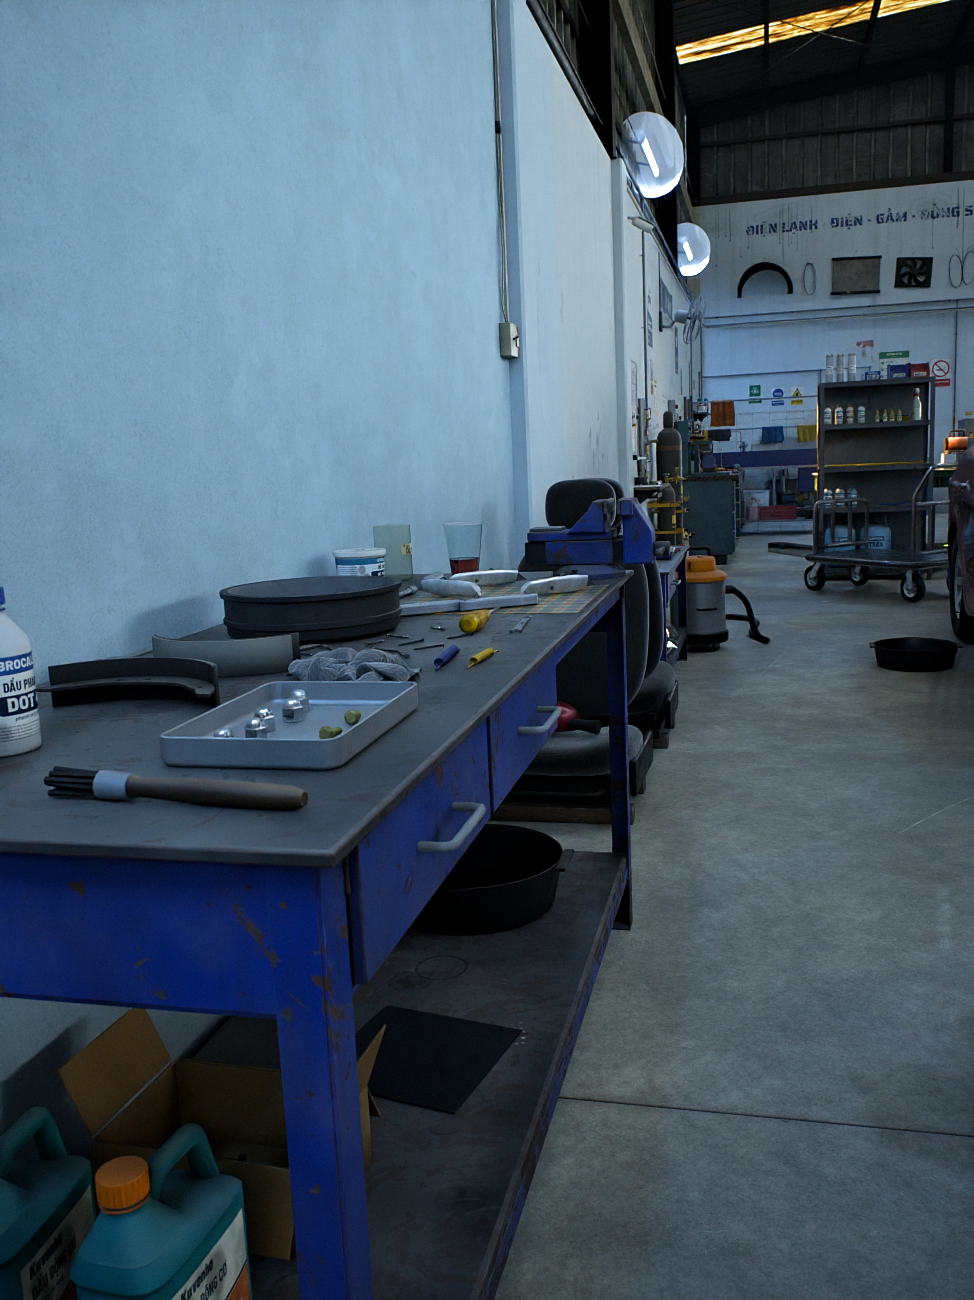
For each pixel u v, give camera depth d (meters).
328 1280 0.889
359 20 2.736
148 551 1.795
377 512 2.854
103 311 1.675
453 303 3.554
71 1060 1.456
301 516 2.387
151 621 1.804
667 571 4.779
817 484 9.488
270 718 1.153
